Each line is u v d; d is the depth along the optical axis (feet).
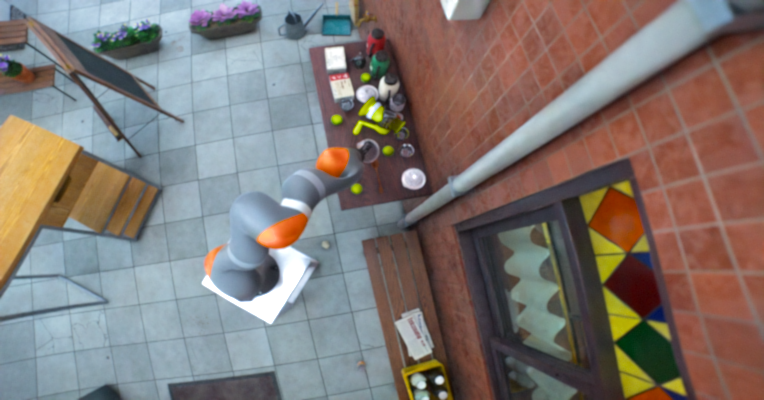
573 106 1.892
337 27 9.462
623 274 2.295
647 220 1.816
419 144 6.119
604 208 2.409
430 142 5.500
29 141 4.922
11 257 4.518
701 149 1.371
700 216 1.433
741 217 1.253
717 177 1.322
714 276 1.402
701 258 1.456
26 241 4.618
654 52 1.280
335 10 9.361
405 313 6.664
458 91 4.036
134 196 7.214
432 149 5.478
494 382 4.805
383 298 6.756
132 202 7.182
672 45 1.206
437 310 7.195
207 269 4.186
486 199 3.936
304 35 9.316
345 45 6.416
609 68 1.536
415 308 6.764
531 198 3.086
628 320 2.280
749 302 1.274
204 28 8.417
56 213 5.002
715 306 1.414
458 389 6.604
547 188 2.767
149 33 8.189
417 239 7.053
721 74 1.221
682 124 1.439
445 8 3.034
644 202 1.770
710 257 1.410
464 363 5.909
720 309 1.393
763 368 1.271
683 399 1.867
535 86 2.577
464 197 4.585
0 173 4.768
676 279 1.612
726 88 1.216
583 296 2.532
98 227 6.314
